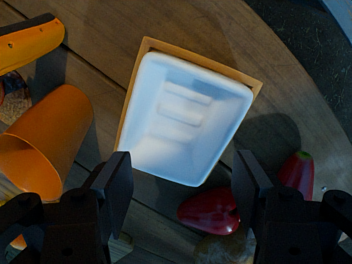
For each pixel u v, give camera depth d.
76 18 0.191
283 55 0.196
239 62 0.206
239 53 0.201
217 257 0.308
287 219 0.055
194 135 0.232
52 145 0.172
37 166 0.219
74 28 0.197
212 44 0.199
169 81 0.199
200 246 0.341
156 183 0.312
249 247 0.296
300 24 0.816
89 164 0.305
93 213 0.060
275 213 0.058
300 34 0.842
